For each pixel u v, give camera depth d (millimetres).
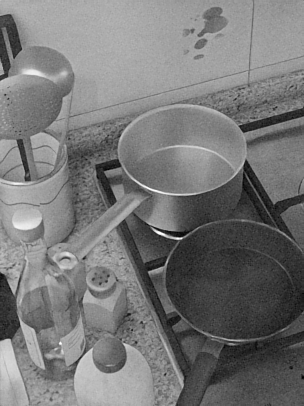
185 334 1137
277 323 1087
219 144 1276
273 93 1428
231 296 1118
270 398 1069
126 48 1268
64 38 1215
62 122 1334
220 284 1132
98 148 1381
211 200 1155
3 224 1249
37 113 1013
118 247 1250
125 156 1235
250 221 1155
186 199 1140
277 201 1291
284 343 1092
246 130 1371
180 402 955
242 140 1198
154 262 1188
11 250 1254
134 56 1285
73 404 1080
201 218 1177
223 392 1077
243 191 1308
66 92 1068
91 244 1059
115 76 1301
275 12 1317
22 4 1149
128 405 864
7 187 1141
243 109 1431
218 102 1398
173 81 1351
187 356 1114
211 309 1105
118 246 1251
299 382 1082
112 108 1349
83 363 880
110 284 1088
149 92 1350
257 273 1142
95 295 1096
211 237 1162
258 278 1136
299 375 1089
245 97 1411
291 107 1441
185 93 1380
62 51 1231
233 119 1427
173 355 1116
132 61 1291
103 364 839
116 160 1326
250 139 1384
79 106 1321
